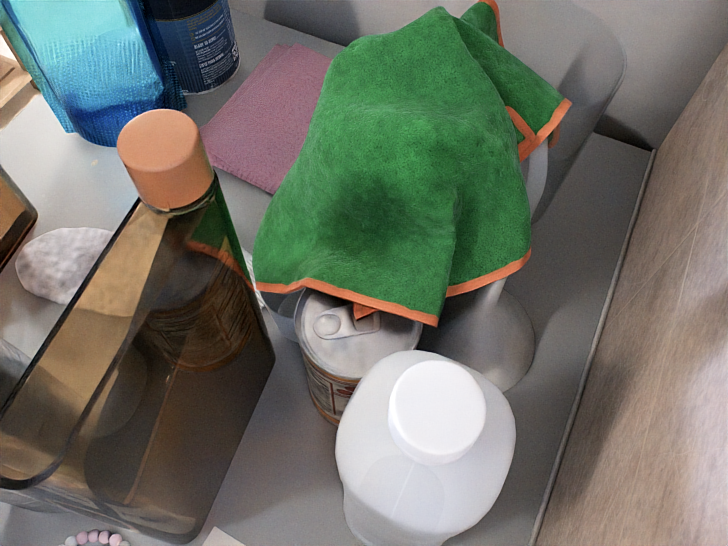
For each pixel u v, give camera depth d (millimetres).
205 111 562
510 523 387
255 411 422
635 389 308
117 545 374
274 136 534
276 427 416
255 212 506
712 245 283
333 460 406
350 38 636
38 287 462
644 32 487
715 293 253
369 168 329
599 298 468
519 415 422
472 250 362
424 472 221
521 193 336
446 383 209
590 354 440
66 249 480
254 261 397
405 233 351
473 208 353
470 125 324
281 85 565
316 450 409
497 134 329
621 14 484
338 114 343
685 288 296
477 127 325
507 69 362
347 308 345
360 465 229
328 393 361
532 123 360
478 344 408
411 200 329
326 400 378
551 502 382
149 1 484
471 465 224
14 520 385
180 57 533
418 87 341
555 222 503
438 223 336
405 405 205
